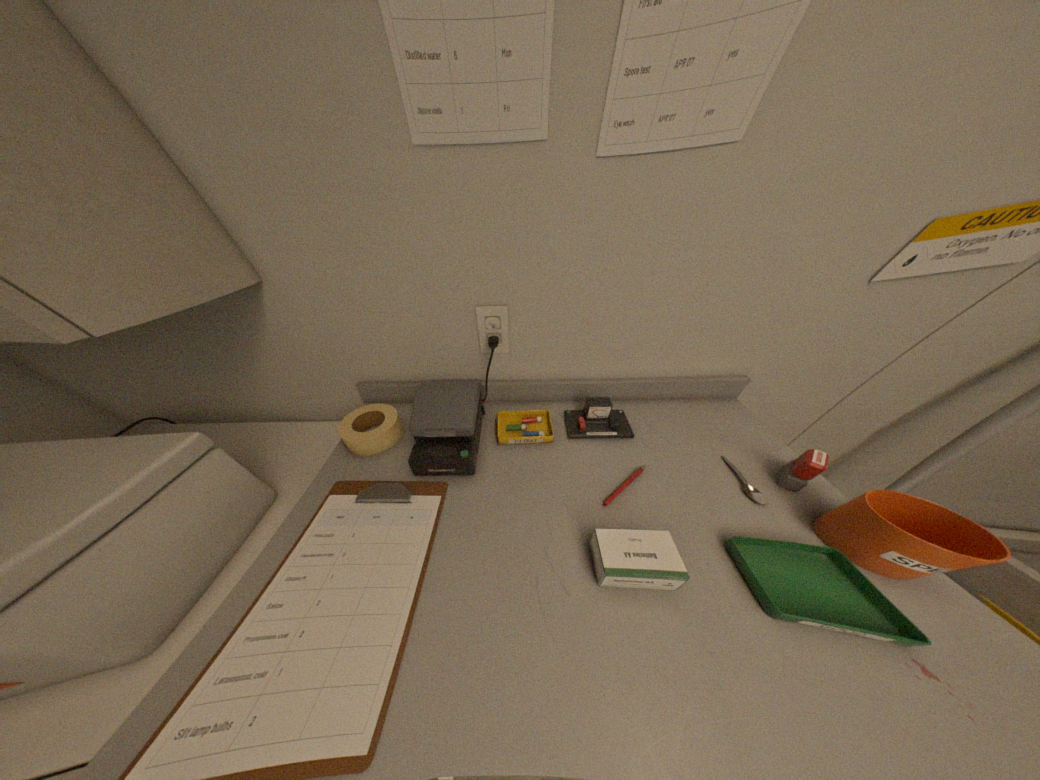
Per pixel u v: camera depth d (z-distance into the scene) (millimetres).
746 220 493
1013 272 576
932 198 498
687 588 415
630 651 366
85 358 694
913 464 919
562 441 627
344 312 598
